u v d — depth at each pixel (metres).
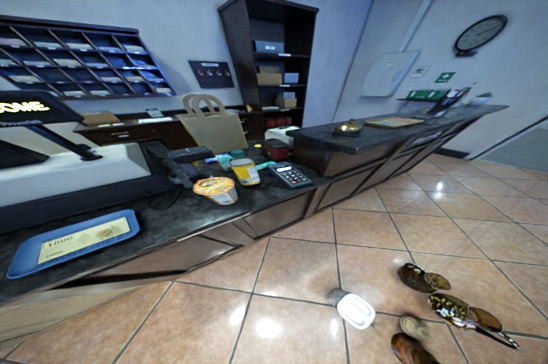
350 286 0.818
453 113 0.751
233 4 1.125
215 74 1.586
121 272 0.433
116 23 1.086
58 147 1.492
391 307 0.739
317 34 1.737
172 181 0.502
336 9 1.627
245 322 0.700
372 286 0.816
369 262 0.924
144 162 0.456
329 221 1.201
